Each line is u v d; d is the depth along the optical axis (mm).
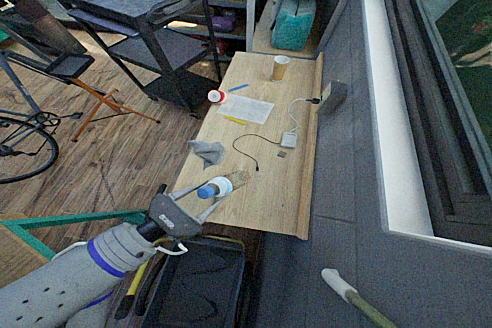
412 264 200
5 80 1979
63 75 1018
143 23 848
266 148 689
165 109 1854
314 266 422
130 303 438
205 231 1333
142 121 1776
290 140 680
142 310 857
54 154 1538
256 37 1054
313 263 431
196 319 948
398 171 293
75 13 976
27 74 2030
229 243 1083
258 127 734
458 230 223
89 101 1875
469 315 145
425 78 343
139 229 287
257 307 894
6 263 503
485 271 142
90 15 971
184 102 1512
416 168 297
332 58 717
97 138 1673
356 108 418
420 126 315
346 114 462
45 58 1029
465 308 148
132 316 1102
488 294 138
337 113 522
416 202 270
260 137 712
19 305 190
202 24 1788
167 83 1770
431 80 315
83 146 1630
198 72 2125
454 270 162
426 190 275
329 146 518
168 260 913
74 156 1583
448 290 162
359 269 277
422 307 179
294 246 592
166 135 1709
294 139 682
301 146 698
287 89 838
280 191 613
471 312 144
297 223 563
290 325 468
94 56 2205
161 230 296
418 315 181
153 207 319
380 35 474
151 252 274
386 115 347
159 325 920
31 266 502
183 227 310
